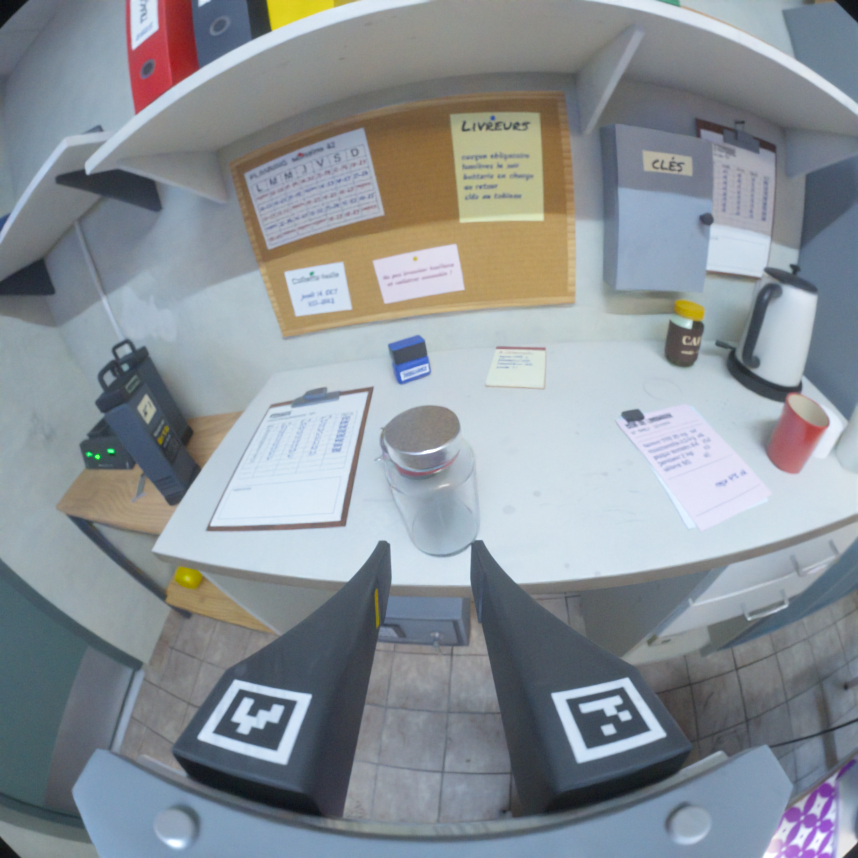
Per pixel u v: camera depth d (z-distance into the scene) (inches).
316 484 18.16
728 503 12.52
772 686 22.88
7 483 20.32
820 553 12.56
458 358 27.20
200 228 22.19
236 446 22.72
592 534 13.42
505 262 22.95
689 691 28.13
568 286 23.52
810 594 19.26
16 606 19.53
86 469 32.28
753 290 20.66
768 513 11.47
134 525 23.12
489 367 25.37
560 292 23.88
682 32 5.02
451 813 23.43
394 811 24.05
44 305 25.13
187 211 21.07
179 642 42.96
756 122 11.23
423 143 17.88
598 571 12.06
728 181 15.19
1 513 18.76
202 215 21.45
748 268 19.09
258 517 16.79
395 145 18.05
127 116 13.83
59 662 23.30
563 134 16.38
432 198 20.41
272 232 22.26
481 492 16.35
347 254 23.41
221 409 35.18
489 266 23.28
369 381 26.55
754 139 11.89
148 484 27.37
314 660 2.20
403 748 30.77
